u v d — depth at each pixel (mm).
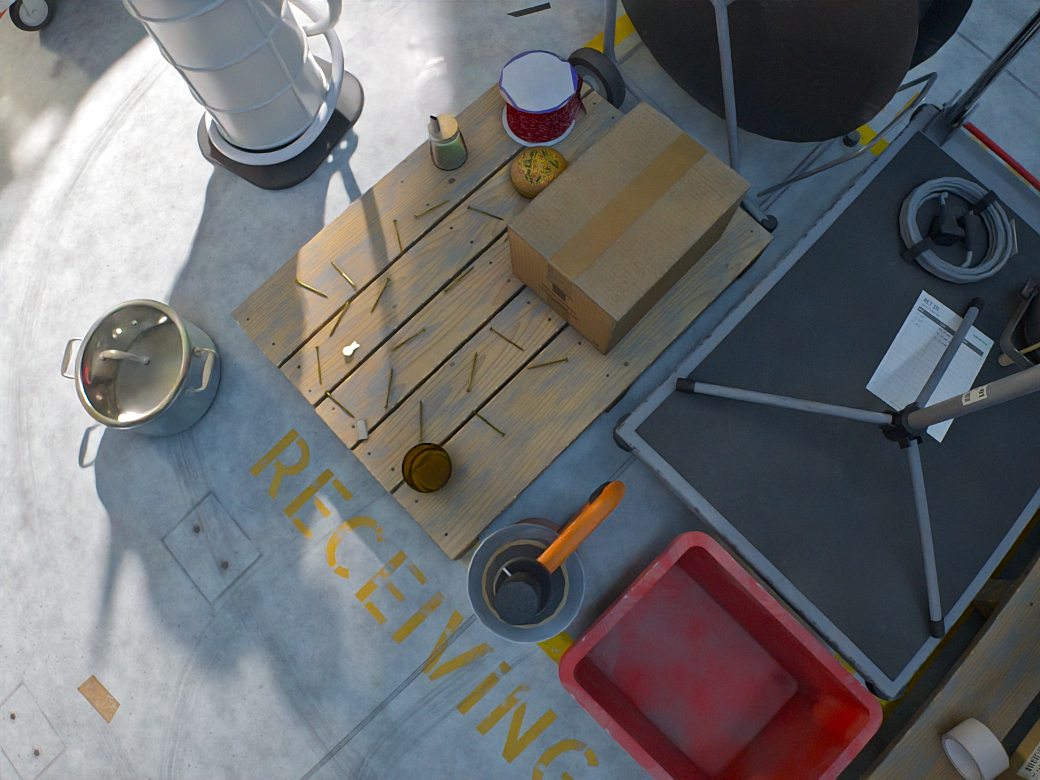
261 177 1306
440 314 1101
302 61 1171
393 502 1149
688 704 1038
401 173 1172
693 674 1049
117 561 1145
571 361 1070
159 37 970
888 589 890
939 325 981
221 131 1286
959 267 973
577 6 1397
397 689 1071
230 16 956
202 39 970
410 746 1047
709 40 1045
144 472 1184
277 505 1158
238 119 1183
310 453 1178
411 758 1042
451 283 1114
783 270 1019
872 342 980
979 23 1351
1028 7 1361
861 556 904
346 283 1124
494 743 1042
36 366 1251
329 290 1122
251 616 1111
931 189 1021
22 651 1109
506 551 579
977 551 894
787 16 884
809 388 968
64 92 1428
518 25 1390
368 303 1113
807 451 945
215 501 1164
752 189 1264
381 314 1107
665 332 1074
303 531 1144
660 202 936
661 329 1076
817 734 892
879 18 770
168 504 1167
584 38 1373
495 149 1174
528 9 1398
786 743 934
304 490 1161
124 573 1139
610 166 954
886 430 856
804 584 899
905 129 1075
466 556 1121
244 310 1122
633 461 1146
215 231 1301
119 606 1124
